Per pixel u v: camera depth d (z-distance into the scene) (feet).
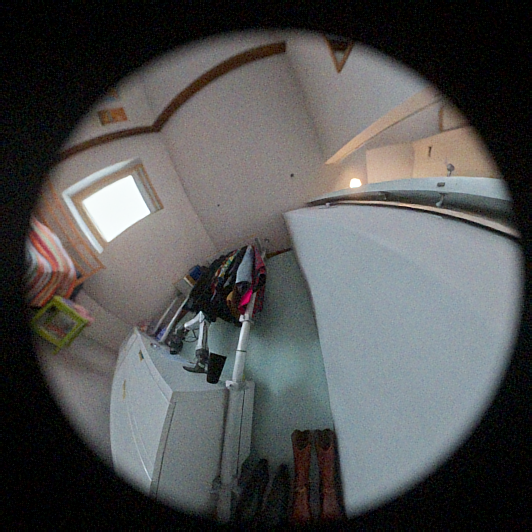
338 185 2.915
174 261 3.726
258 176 2.991
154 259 2.791
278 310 2.709
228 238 5.198
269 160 2.452
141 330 1.444
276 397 1.019
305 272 2.310
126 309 1.640
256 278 1.978
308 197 3.609
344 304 0.546
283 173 2.886
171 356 1.079
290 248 5.547
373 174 1.834
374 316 0.256
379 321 0.225
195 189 2.967
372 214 0.425
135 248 1.859
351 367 0.392
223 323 2.886
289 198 3.733
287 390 1.093
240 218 4.435
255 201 3.857
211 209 3.909
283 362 1.573
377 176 1.757
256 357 1.795
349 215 0.495
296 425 0.537
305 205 3.910
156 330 2.243
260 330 2.363
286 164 2.570
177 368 0.694
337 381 0.593
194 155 1.696
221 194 3.438
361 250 0.266
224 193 3.426
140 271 2.258
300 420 0.596
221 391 0.616
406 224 0.184
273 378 1.342
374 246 0.197
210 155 1.926
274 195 3.658
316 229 0.690
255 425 0.600
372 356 0.230
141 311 2.349
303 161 2.395
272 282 3.793
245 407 0.725
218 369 0.869
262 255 3.576
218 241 5.286
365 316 0.319
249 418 0.630
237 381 0.783
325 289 0.956
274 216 4.405
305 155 2.176
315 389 0.974
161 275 3.241
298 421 0.588
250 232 5.009
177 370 0.634
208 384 0.645
